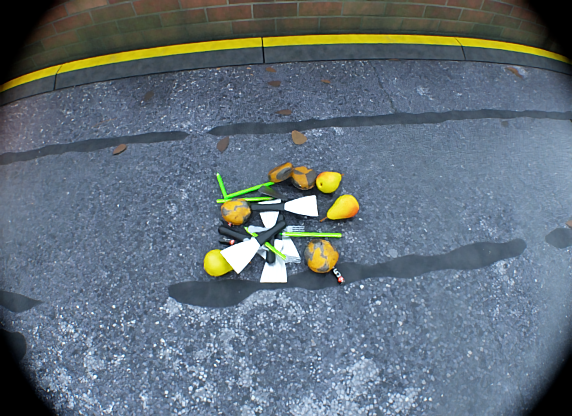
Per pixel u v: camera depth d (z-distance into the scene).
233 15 1.262
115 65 1.210
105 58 1.234
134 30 1.245
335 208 0.782
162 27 1.258
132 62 1.215
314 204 0.791
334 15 1.312
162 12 1.198
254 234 0.760
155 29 1.260
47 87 1.179
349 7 1.283
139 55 1.233
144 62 1.218
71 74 1.193
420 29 1.400
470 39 1.371
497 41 1.390
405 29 1.397
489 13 1.315
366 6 1.283
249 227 0.735
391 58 1.289
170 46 1.270
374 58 1.283
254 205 0.792
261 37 1.374
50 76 1.186
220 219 0.799
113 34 1.239
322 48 1.272
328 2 1.255
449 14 1.329
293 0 1.233
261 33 1.356
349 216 0.783
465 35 1.435
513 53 1.345
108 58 1.232
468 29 1.403
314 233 0.770
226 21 1.282
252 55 1.250
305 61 1.264
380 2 1.269
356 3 1.268
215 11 1.234
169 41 1.324
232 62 1.241
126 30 1.236
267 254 0.724
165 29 1.269
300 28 1.355
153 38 1.296
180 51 1.240
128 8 1.151
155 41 1.311
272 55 1.254
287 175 0.830
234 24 1.300
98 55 1.313
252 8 1.245
